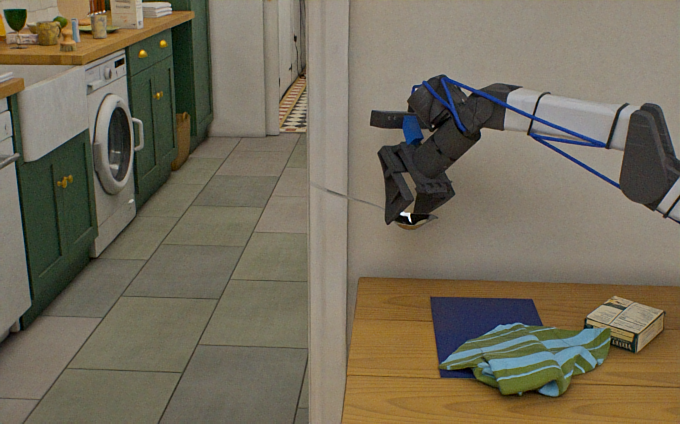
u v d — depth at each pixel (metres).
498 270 1.592
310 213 1.570
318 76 1.490
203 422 2.565
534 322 1.404
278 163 5.416
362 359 1.287
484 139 1.518
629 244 1.559
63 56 3.457
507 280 1.597
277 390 2.745
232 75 5.973
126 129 4.088
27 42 3.772
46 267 3.227
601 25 1.444
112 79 3.940
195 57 5.472
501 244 1.576
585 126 1.224
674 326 1.398
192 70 5.447
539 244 1.571
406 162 1.386
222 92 6.015
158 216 4.406
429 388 1.206
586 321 1.346
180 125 5.171
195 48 5.506
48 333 3.127
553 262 1.580
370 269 1.610
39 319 3.239
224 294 3.467
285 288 3.527
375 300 1.493
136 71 4.245
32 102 2.966
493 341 1.313
